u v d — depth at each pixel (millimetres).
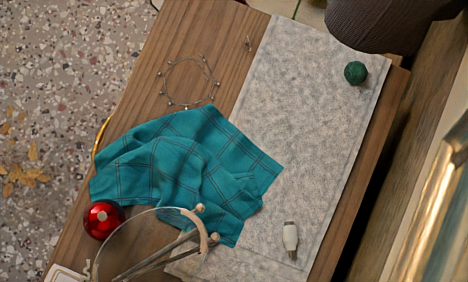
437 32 1901
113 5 2701
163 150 1718
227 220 1719
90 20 2693
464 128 931
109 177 1726
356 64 1755
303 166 1749
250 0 2224
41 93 2655
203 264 1716
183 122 1757
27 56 2673
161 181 1719
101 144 1755
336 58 1784
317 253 1727
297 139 1758
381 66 1781
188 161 1732
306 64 1782
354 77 1752
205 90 1775
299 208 1736
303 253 1722
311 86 1775
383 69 1780
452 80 1340
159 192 1738
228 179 1725
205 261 1717
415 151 1455
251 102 1768
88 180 1744
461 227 810
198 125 1745
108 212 1669
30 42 2680
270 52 1785
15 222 2593
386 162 1895
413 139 1555
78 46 2680
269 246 1724
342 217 1739
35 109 2647
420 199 984
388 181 1695
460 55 1360
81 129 2639
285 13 2220
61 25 2689
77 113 2647
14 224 2592
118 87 2661
